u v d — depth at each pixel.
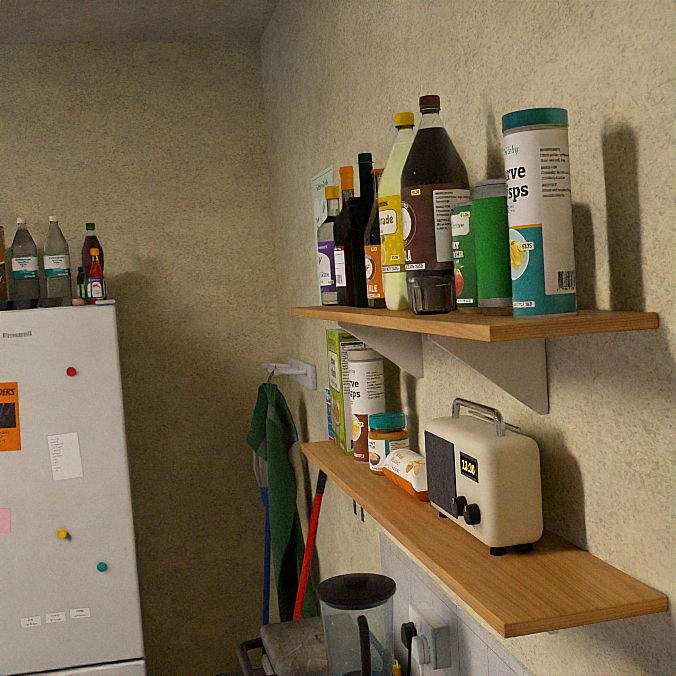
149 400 3.474
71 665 2.813
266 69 3.396
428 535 1.306
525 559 1.168
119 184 3.407
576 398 1.185
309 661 1.917
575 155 1.136
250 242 3.528
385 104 1.925
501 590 1.060
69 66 3.344
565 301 1.007
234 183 3.502
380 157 1.994
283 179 3.219
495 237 1.100
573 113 1.132
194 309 3.494
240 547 3.582
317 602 3.215
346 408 1.937
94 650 2.826
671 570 0.994
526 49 1.246
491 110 1.381
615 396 1.087
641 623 1.064
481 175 1.441
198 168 3.469
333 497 2.791
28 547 2.765
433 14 1.594
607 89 1.047
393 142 1.891
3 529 2.745
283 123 3.133
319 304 2.760
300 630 2.094
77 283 3.241
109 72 3.377
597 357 1.122
